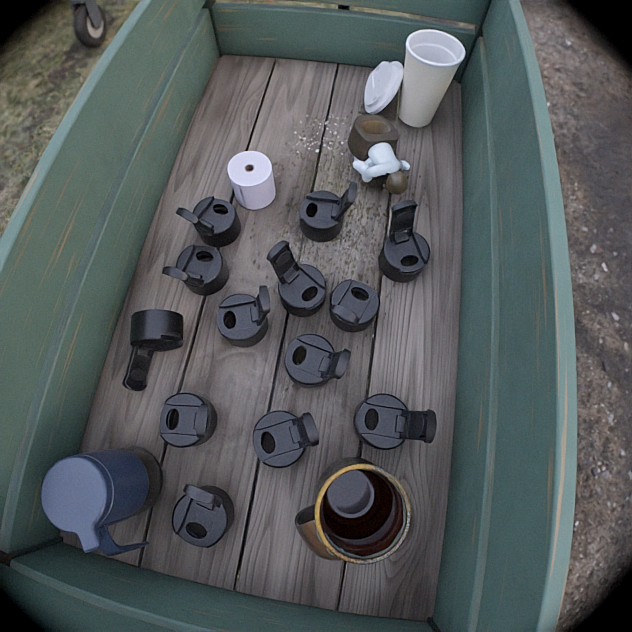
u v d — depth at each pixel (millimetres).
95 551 412
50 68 1147
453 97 632
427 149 592
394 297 511
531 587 229
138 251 527
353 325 463
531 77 359
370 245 537
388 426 424
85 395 449
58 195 349
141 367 466
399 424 419
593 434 743
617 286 852
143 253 538
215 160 590
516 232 361
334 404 466
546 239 302
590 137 1008
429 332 495
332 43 620
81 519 304
